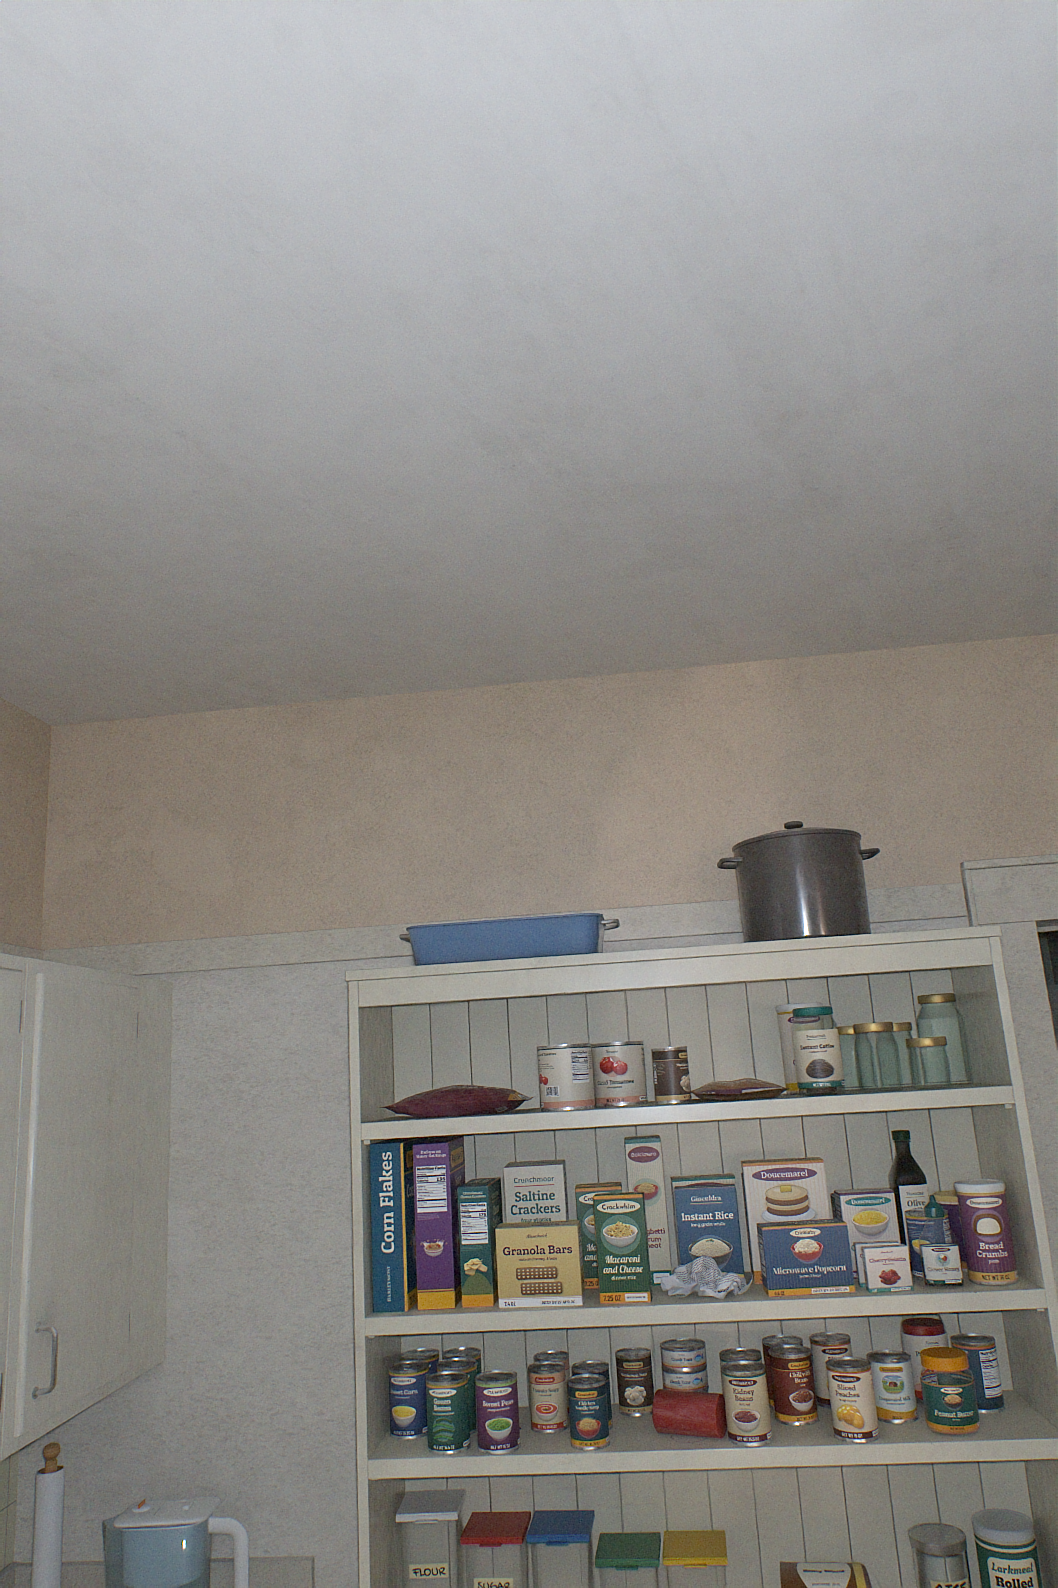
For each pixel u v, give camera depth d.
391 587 1.950
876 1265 1.879
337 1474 2.125
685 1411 1.871
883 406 1.492
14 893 2.354
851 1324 2.082
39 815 2.479
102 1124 2.007
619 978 2.009
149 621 2.029
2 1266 1.668
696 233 1.159
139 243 1.126
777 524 1.805
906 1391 1.896
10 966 1.776
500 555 1.854
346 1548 2.093
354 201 1.089
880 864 2.292
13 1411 1.686
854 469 1.649
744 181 1.094
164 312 1.228
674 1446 1.838
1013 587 2.113
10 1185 1.706
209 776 2.493
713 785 2.368
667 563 1.922
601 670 2.422
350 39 0.920
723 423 1.509
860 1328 2.079
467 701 2.471
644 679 2.440
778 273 1.226
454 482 1.617
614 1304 1.902
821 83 0.989
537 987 2.020
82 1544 2.143
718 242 1.174
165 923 2.422
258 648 2.185
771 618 2.192
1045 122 1.046
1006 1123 1.947
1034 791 2.294
